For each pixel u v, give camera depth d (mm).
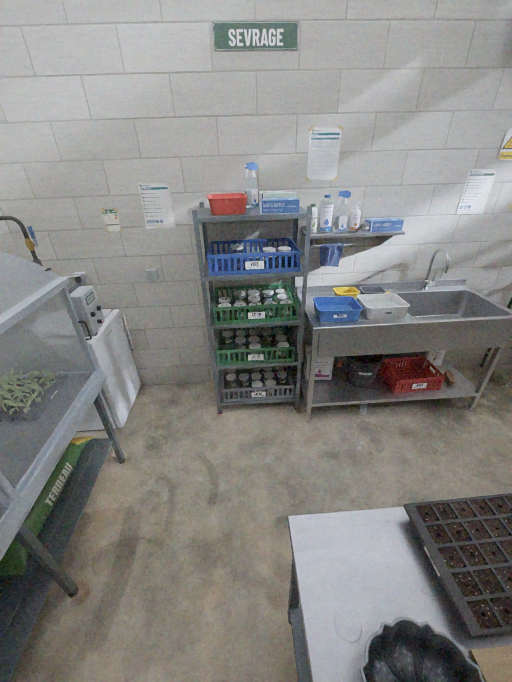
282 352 2259
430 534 852
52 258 2205
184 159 1930
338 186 2068
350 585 800
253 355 2257
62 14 1552
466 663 607
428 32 1676
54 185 1960
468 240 2324
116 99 1750
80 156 1886
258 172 1994
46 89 1706
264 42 1656
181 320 2539
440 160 2020
